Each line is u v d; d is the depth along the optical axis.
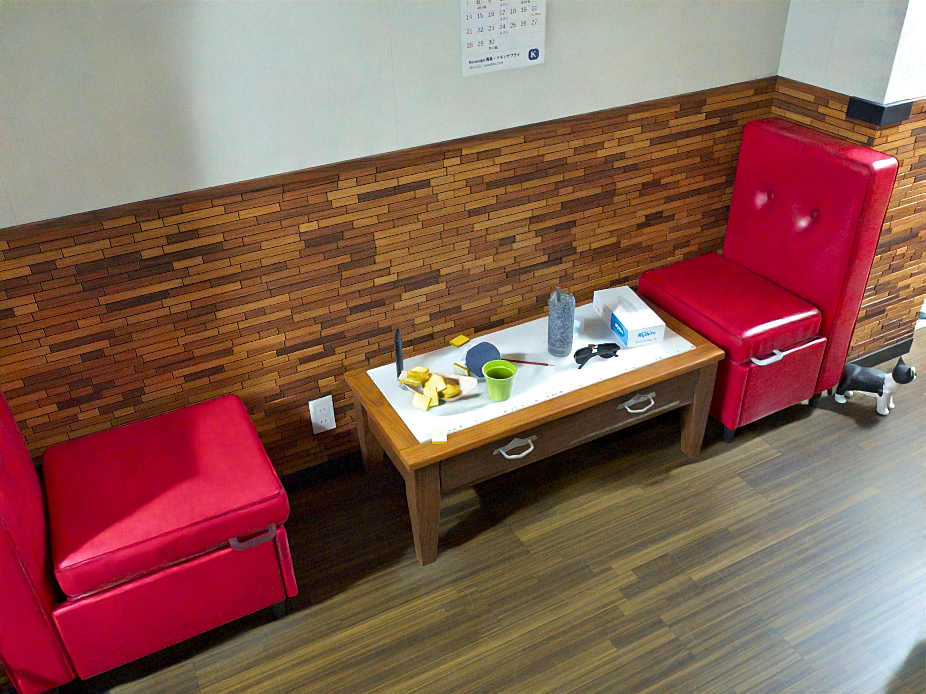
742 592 2.110
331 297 2.236
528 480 2.497
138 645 1.867
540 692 1.886
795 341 2.461
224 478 1.885
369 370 2.337
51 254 1.839
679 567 2.187
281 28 1.843
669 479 2.480
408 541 2.300
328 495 2.470
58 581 1.709
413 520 2.155
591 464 2.550
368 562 2.239
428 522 2.135
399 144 2.115
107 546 1.728
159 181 1.880
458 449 2.044
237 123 1.899
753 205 2.640
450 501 2.431
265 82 1.884
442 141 2.166
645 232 2.665
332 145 2.032
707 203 2.736
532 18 2.110
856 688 1.868
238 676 1.948
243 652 2.005
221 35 1.792
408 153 2.124
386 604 2.115
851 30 2.335
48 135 1.729
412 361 2.369
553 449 2.229
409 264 2.299
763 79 2.576
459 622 2.060
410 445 2.051
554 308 2.272
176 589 1.841
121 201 1.862
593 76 2.292
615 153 2.449
